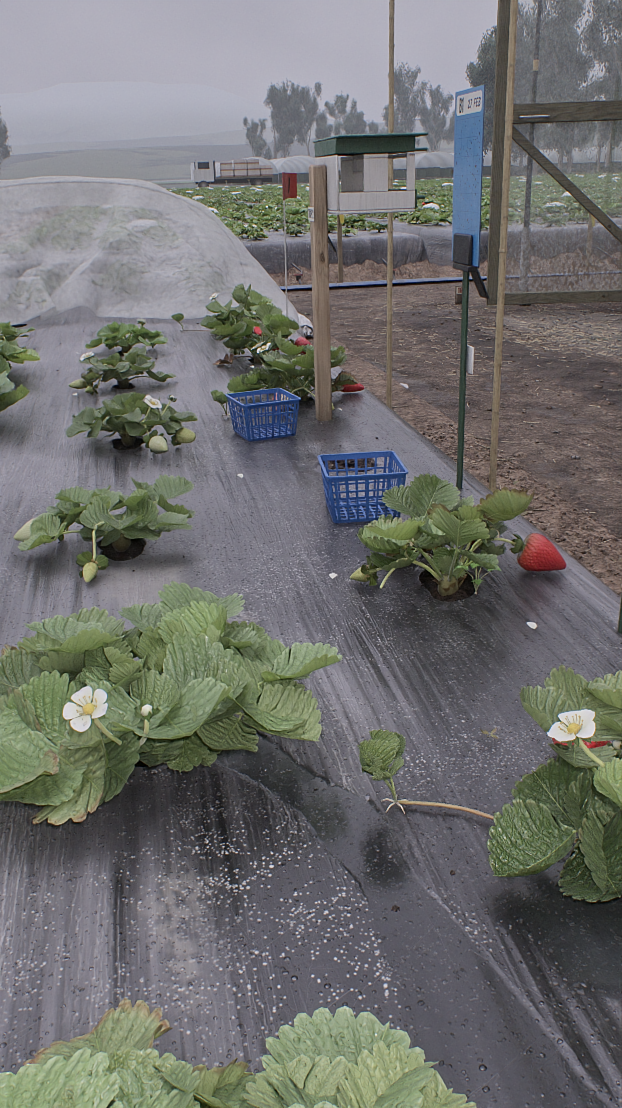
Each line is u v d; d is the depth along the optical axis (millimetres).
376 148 1467
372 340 4338
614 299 4944
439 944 528
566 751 572
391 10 2172
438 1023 480
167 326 2868
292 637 889
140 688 675
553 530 1956
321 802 653
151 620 774
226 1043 473
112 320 3027
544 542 994
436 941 530
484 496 1262
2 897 576
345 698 780
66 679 656
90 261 5762
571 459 2452
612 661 826
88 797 604
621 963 513
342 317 5076
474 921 544
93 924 551
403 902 560
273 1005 493
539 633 883
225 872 590
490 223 4811
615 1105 435
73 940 540
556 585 984
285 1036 423
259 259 6678
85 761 626
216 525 1188
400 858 596
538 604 946
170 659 684
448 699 775
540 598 959
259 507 1248
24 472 1426
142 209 13050
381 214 9719
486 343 4172
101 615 784
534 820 579
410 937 534
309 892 569
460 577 1004
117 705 664
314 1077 405
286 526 1175
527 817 580
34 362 2338
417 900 561
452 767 687
